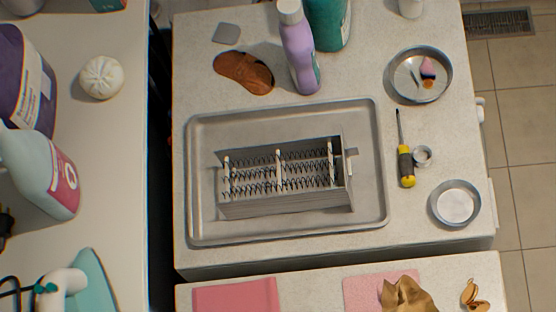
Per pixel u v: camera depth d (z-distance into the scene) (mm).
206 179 1567
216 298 1498
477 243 1581
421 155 1578
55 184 894
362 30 1657
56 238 967
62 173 916
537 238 2542
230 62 1623
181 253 1527
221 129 1596
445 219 1530
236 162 1535
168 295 1934
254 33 1658
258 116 1596
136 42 1041
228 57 1625
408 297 1487
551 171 2603
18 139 823
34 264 958
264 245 1530
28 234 969
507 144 2630
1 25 916
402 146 1558
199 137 1591
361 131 1592
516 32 2871
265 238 1508
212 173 1570
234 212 1499
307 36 1437
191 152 1559
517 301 2487
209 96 1618
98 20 1052
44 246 964
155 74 1779
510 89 2685
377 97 1614
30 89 929
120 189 983
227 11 1674
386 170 1570
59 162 913
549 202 2574
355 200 1552
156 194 1911
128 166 992
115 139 1002
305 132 1592
